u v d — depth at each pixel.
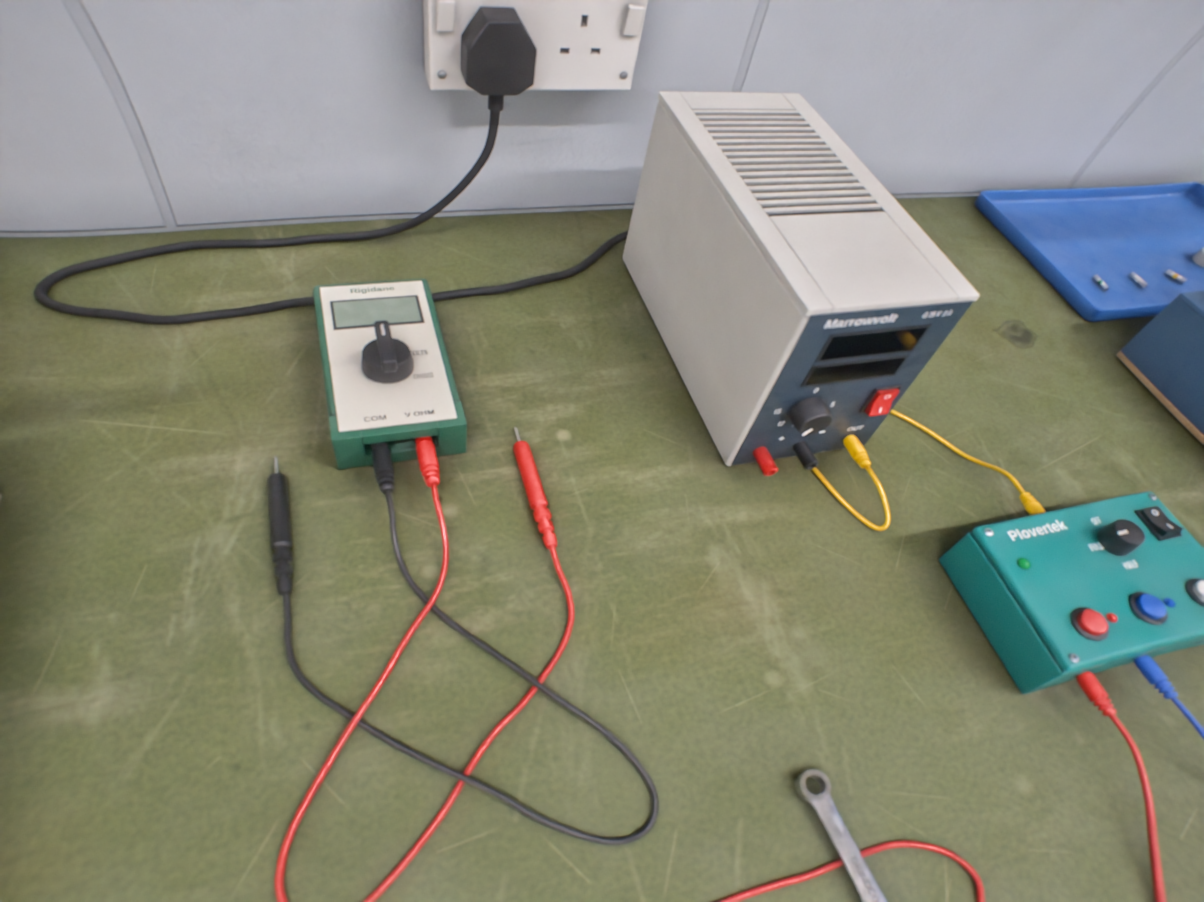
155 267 0.566
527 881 0.349
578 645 0.427
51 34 0.472
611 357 0.577
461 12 0.486
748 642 0.444
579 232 0.670
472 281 0.608
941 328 0.445
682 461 0.523
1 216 0.551
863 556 0.495
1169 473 0.589
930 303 0.422
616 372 0.568
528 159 0.633
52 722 0.362
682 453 0.527
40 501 0.432
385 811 0.359
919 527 0.517
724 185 0.461
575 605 0.442
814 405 0.465
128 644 0.389
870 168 0.747
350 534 0.450
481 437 0.510
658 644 0.435
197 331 0.532
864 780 0.403
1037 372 0.643
